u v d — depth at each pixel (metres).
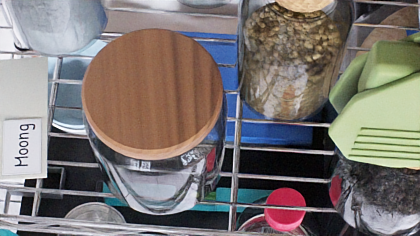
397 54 0.329
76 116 1.006
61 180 0.973
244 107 0.952
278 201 0.673
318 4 0.500
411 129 0.372
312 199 0.982
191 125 0.503
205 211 0.978
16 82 0.652
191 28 1.100
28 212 0.978
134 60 0.521
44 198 0.985
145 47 0.524
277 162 1.001
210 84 0.514
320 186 0.989
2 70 0.657
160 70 0.518
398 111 0.354
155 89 0.513
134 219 0.974
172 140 0.499
